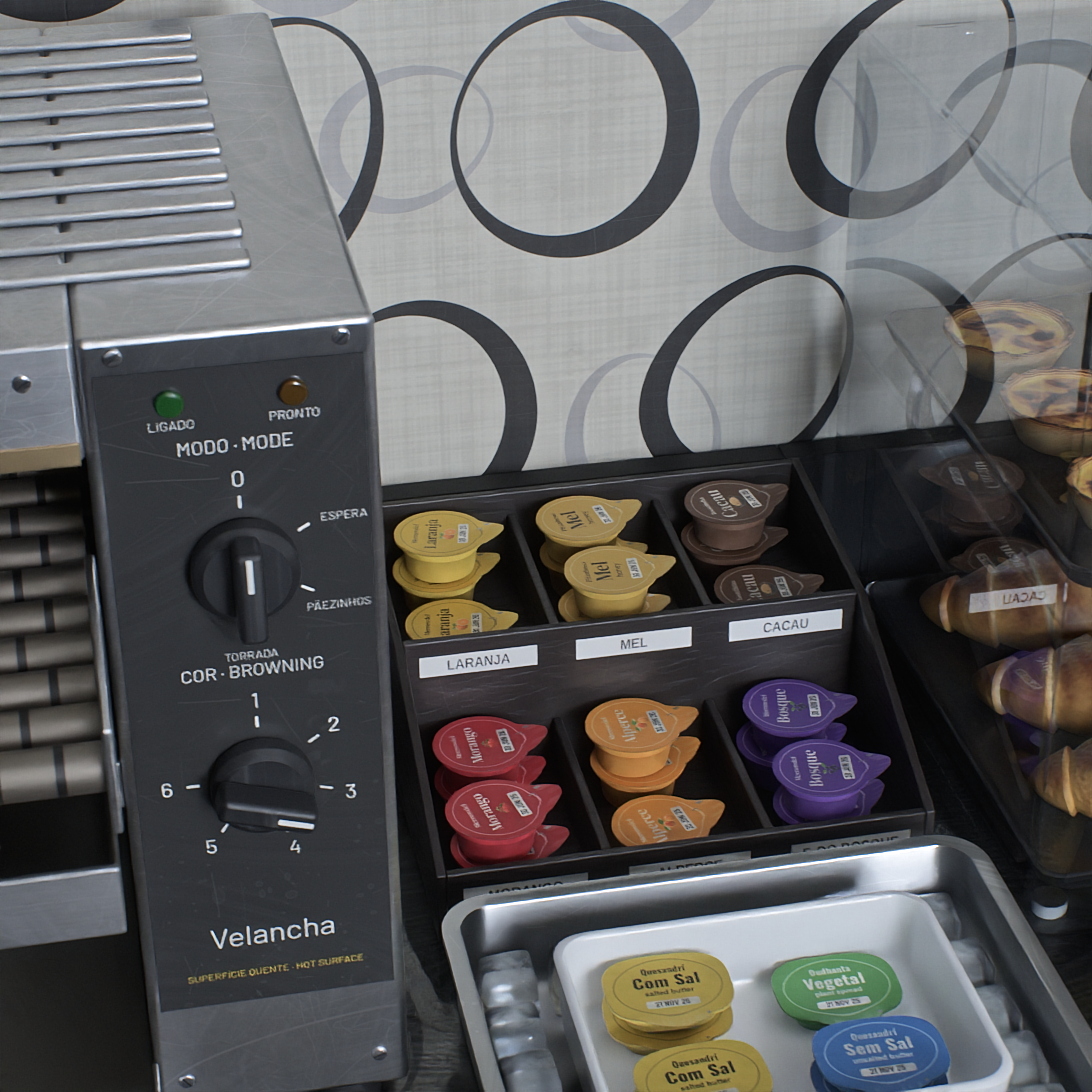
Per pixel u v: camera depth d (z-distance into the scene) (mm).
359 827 1048
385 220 1367
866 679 1347
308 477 962
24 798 874
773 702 1339
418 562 1373
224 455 950
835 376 1473
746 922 1167
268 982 1078
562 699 1341
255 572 944
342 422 954
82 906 907
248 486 959
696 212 1403
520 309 1410
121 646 982
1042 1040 1146
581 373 1438
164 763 1013
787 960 1181
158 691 996
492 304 1405
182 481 952
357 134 1339
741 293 1433
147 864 1035
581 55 1343
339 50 1315
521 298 1407
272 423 948
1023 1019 1168
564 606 1359
